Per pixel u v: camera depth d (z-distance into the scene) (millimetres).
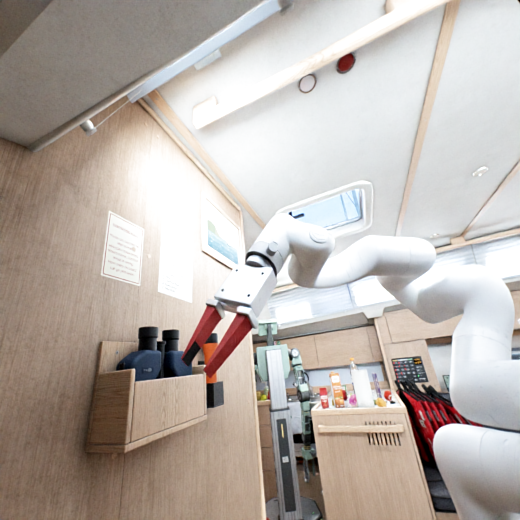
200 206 968
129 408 410
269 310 2844
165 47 331
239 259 1195
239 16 315
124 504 466
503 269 2003
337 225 1737
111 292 533
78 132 544
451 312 538
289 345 3008
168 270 717
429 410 1770
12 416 352
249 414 968
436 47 721
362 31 603
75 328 451
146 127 764
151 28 306
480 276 489
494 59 768
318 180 1200
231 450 809
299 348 2946
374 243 520
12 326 372
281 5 316
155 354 514
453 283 515
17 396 361
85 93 369
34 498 355
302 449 2080
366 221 1591
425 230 1830
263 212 1404
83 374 447
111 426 413
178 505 575
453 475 381
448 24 667
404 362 2294
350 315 2584
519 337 2306
